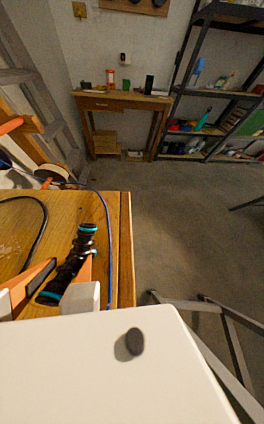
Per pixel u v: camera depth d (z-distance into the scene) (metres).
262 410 0.179
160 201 1.274
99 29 0.914
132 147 1.963
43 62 0.771
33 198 0.177
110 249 0.137
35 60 0.700
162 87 1.247
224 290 0.786
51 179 0.560
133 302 0.111
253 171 1.819
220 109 1.453
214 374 0.233
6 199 0.171
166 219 1.126
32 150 0.511
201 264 0.883
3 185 0.522
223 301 0.747
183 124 1.393
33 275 0.067
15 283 0.057
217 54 1.042
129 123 1.592
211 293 0.770
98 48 0.999
